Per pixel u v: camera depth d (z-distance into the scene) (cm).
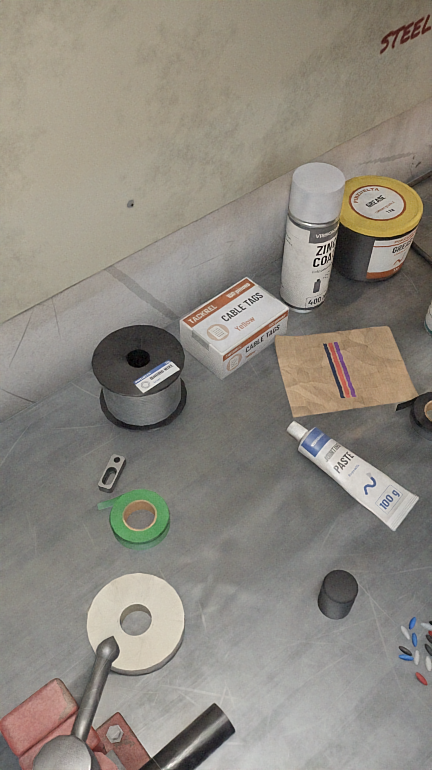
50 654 68.4
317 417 86.0
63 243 72.3
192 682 66.8
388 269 98.8
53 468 81.4
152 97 68.0
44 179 65.7
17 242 68.3
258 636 69.6
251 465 81.7
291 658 68.3
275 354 92.2
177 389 84.3
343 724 64.6
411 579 73.3
